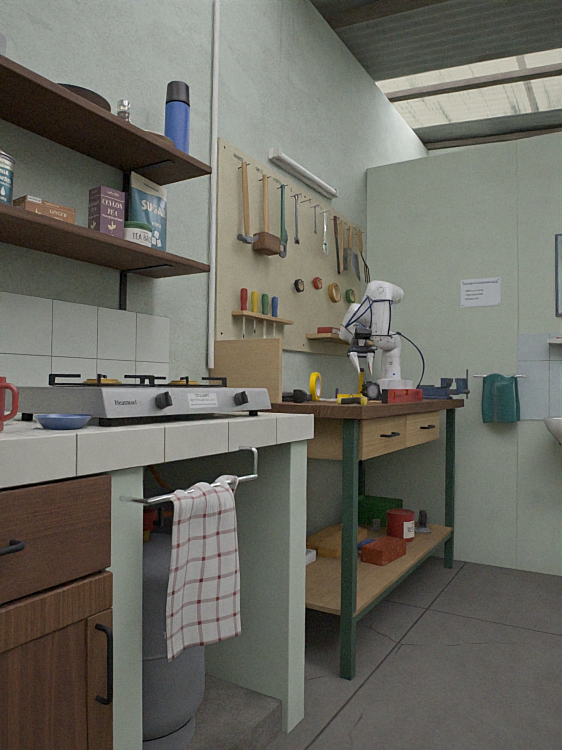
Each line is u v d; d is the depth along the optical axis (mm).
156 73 1781
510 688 1691
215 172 2005
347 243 3027
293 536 1490
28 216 1143
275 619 1494
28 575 790
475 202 2984
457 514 3000
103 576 903
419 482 3112
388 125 3648
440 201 3082
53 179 1452
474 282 2975
